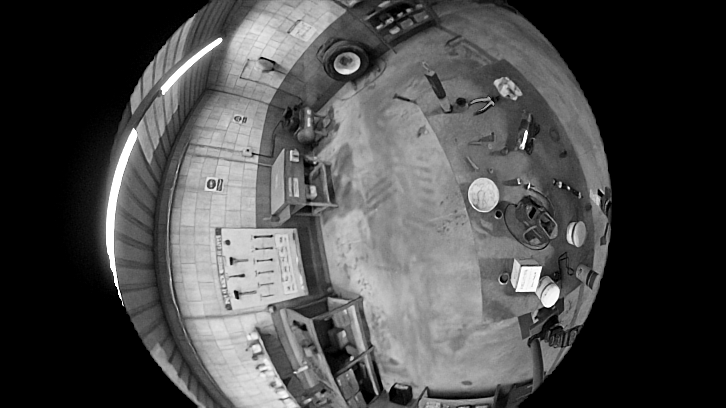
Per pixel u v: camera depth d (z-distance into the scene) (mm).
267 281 1672
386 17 1099
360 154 2131
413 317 1438
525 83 255
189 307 751
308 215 2487
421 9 831
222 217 1490
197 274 1016
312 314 1951
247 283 1464
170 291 615
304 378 1293
